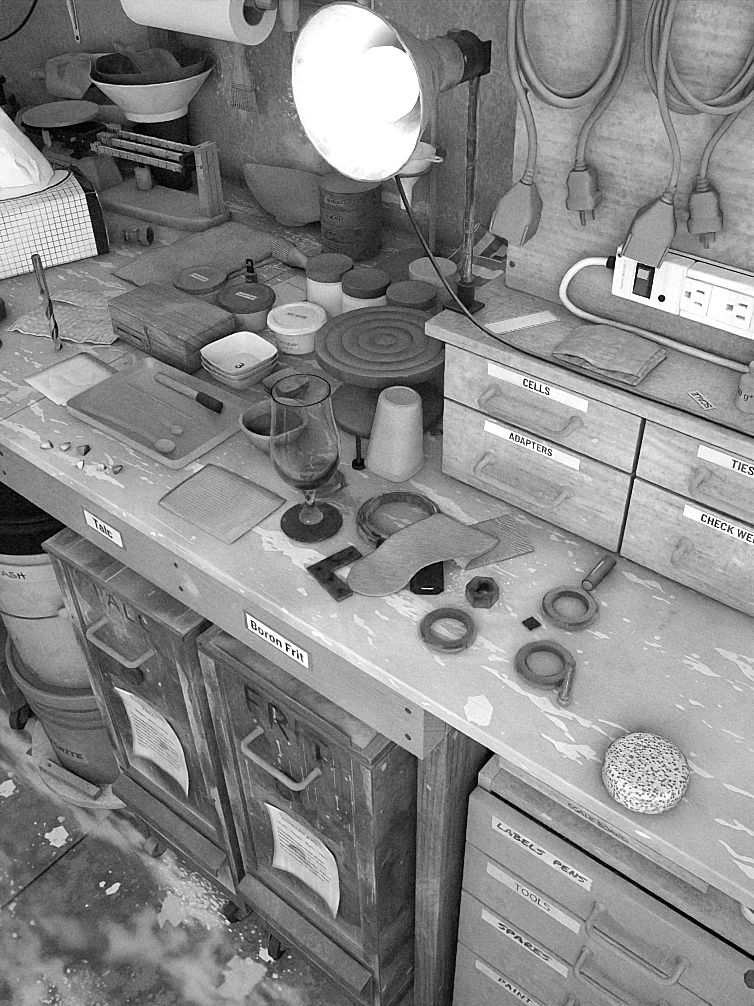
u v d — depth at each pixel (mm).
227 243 1652
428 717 925
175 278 1462
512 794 1057
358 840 1130
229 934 1646
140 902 1693
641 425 924
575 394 952
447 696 887
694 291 905
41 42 2097
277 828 1305
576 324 1021
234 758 1263
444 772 1025
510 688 893
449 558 1011
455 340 1014
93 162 1798
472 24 1406
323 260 1411
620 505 989
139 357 1374
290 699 1054
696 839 767
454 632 949
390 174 796
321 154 833
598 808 800
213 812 1429
